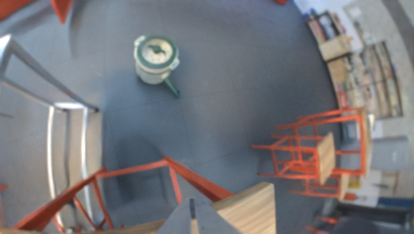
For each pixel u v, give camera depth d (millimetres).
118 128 1043
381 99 1544
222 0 1602
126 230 142
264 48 1767
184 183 1203
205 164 1290
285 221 1667
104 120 1002
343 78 2359
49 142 651
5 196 414
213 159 1323
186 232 67
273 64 1794
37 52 704
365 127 696
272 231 209
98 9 976
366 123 704
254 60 1652
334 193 2445
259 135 1556
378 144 1654
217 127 1367
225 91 1438
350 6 1498
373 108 1920
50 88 801
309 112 2052
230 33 1560
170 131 1201
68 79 880
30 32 613
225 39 1517
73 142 881
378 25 1086
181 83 1273
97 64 993
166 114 1201
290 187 1723
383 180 1673
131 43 1119
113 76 1049
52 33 767
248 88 1558
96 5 963
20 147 621
